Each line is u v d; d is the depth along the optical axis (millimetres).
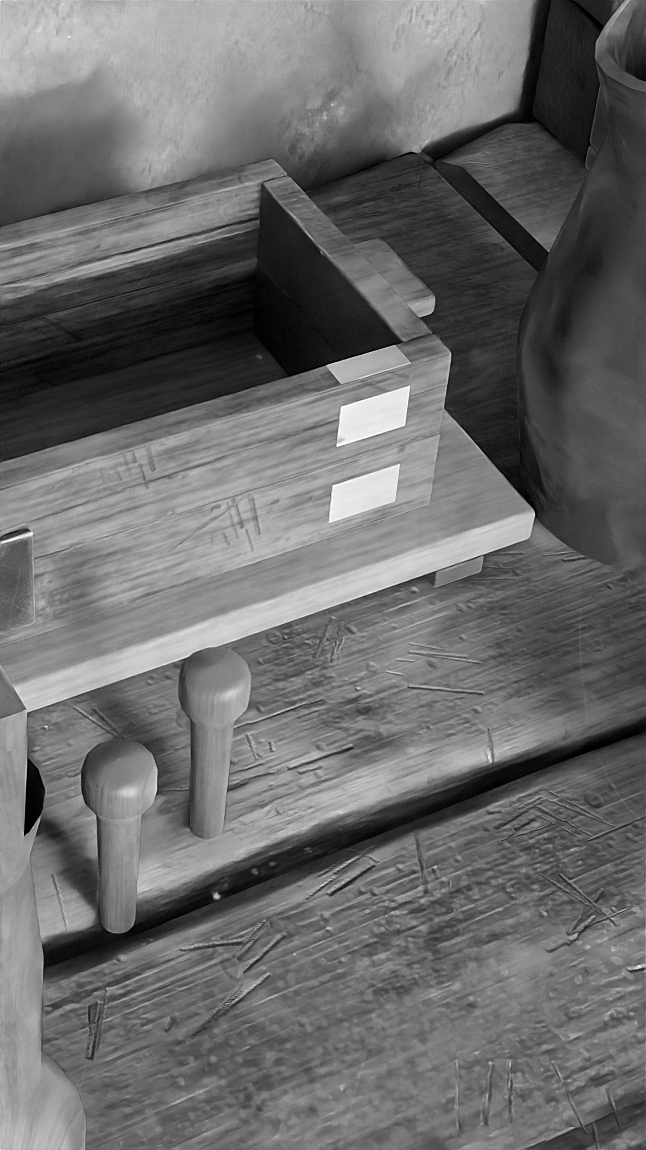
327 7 886
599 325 695
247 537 707
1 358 754
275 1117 592
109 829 597
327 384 681
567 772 692
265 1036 611
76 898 642
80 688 686
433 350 698
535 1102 602
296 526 716
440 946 638
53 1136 526
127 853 606
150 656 693
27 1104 517
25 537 649
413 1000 624
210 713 612
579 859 666
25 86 836
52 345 762
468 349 846
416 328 706
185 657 703
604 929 647
